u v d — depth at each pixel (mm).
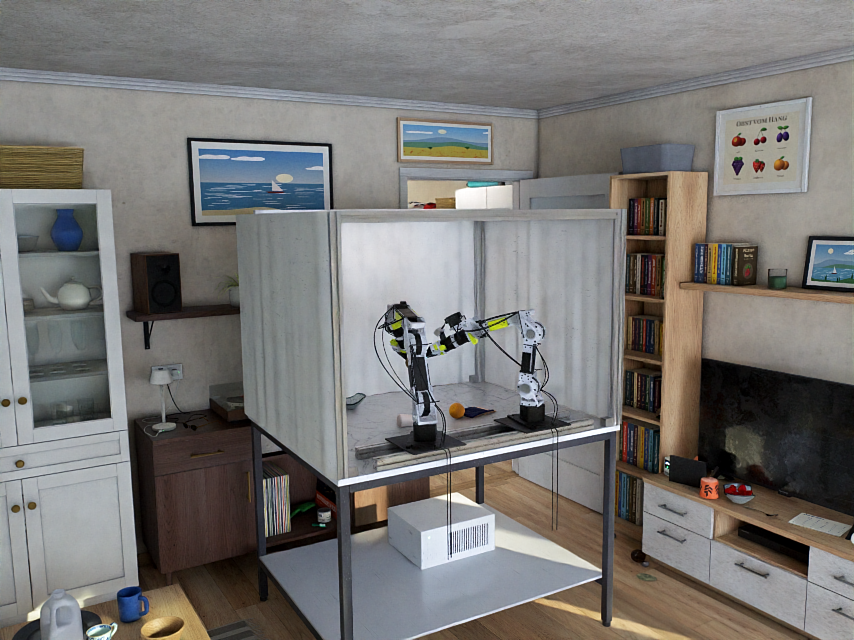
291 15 2575
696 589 3642
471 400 3663
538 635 3261
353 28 2761
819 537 3110
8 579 3298
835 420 3191
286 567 3430
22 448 3261
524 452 2970
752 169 3653
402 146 4483
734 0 2466
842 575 2990
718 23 2760
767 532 3468
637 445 4204
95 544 3471
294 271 2729
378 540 3704
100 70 3461
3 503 3254
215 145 3916
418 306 3885
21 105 3454
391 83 3894
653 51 3217
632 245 4206
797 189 3456
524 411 3065
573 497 4774
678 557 3709
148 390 3890
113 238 3356
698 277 3807
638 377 4202
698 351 3988
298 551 3594
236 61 3305
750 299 3734
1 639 2492
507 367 3901
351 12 2547
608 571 3282
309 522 4116
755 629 3285
